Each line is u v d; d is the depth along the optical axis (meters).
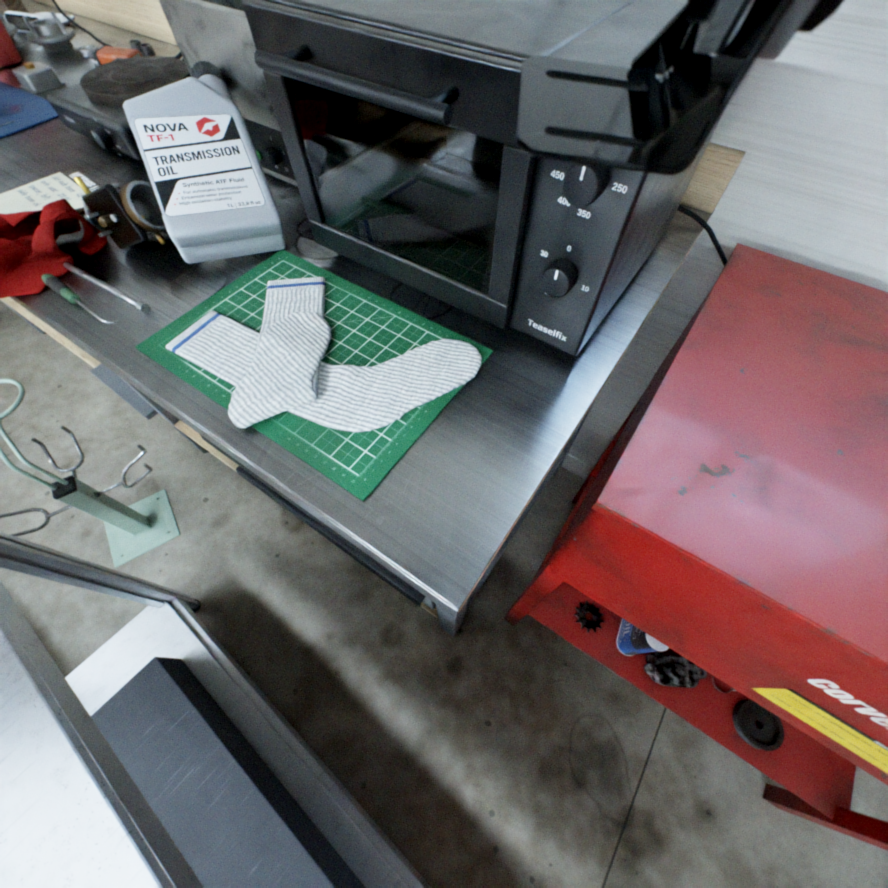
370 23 0.321
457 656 1.119
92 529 1.298
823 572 0.352
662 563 0.408
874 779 0.988
